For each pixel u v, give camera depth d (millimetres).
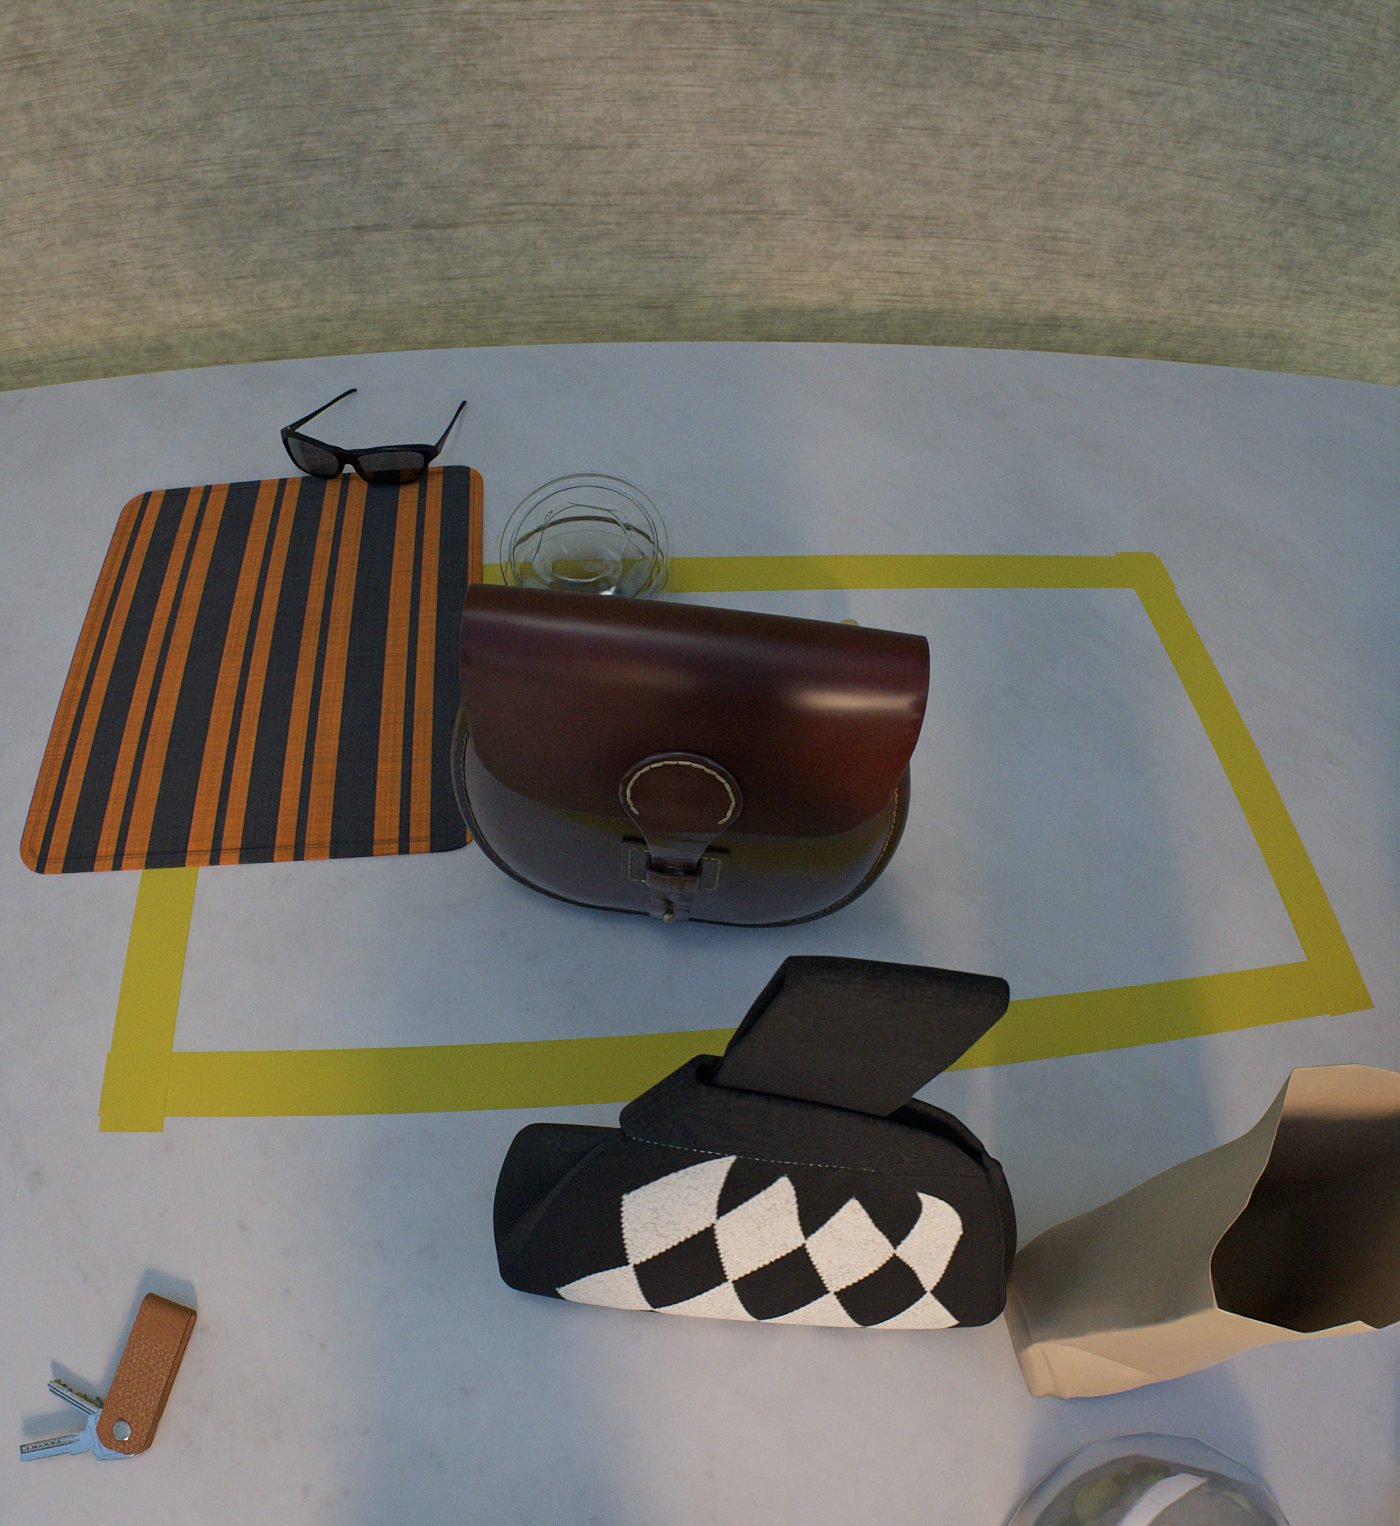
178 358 1146
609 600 476
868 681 464
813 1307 449
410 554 821
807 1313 454
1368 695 792
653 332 1217
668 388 979
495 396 961
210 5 834
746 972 625
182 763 691
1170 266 1192
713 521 865
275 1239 514
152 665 742
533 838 571
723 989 618
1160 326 1266
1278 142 1051
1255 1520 406
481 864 660
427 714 726
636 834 549
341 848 658
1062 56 969
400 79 931
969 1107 578
